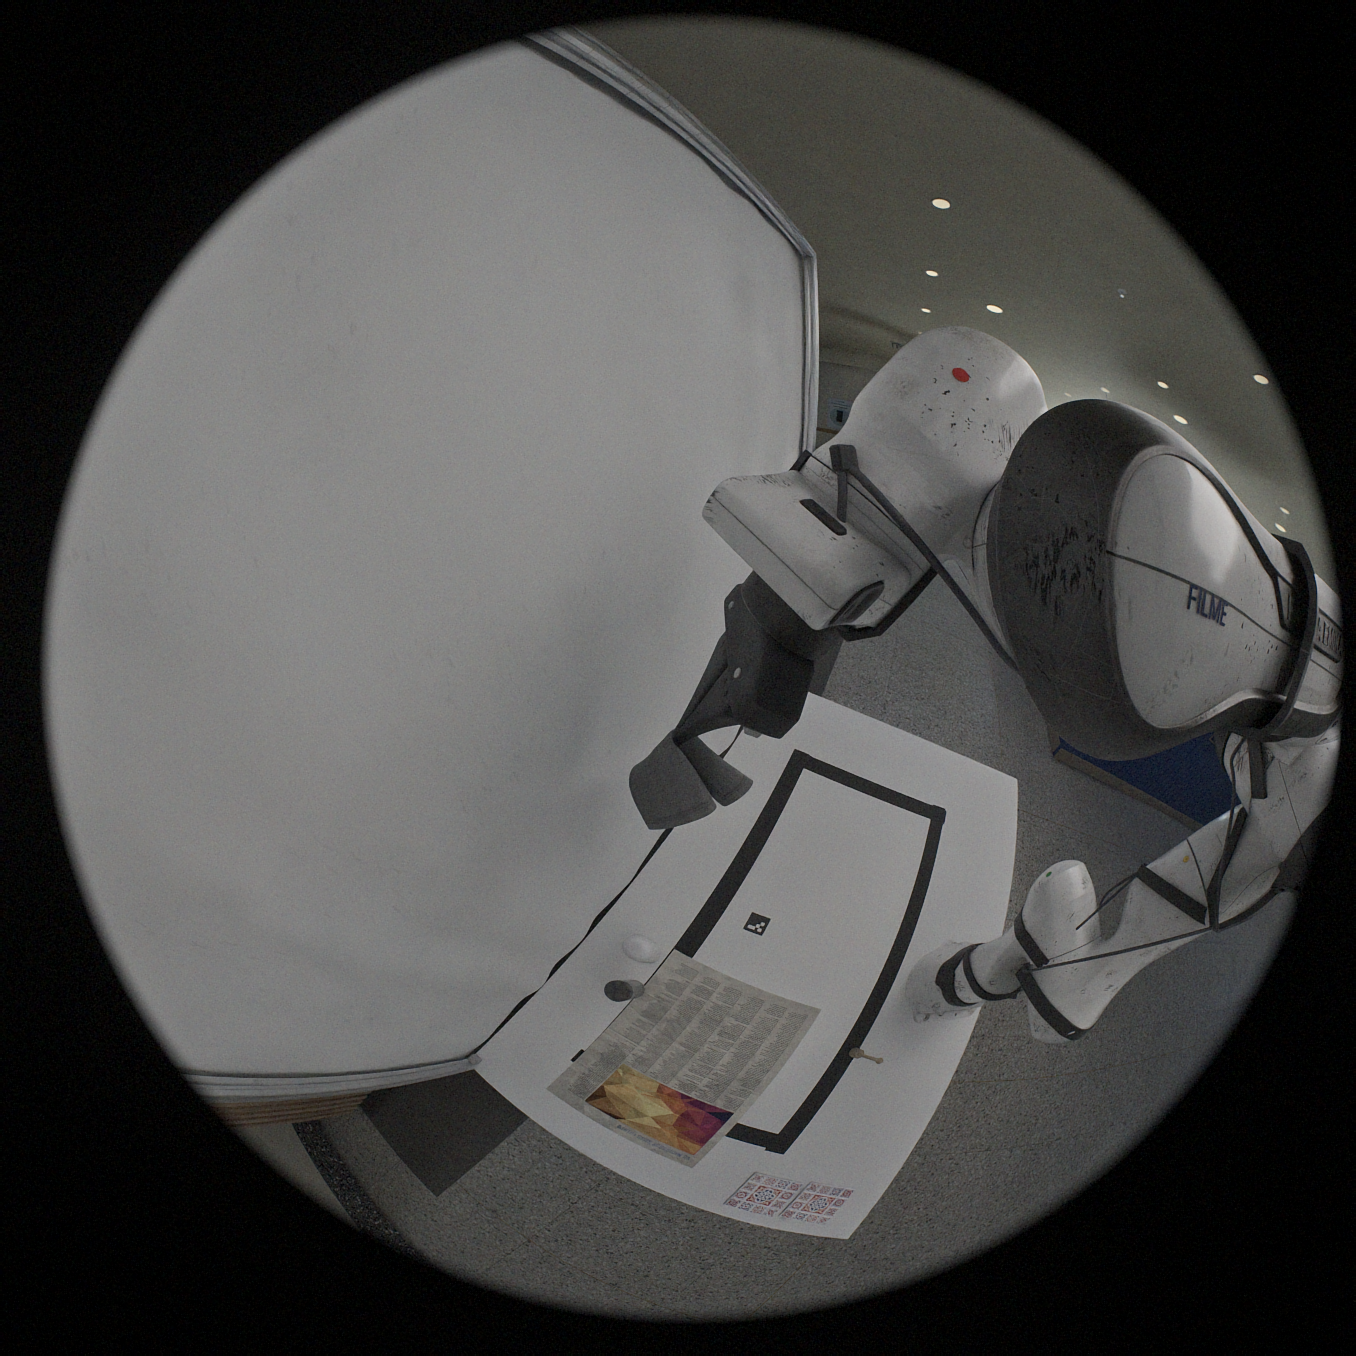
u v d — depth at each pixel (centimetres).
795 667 18.7
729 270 20.6
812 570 10.8
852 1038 30.3
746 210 14.1
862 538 12.9
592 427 20.8
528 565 21.4
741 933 50.5
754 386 35.2
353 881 12.4
